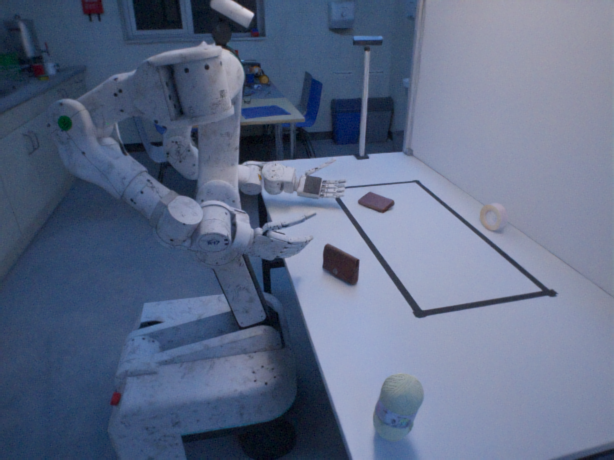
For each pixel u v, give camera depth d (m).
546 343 0.893
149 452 1.272
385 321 0.961
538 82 1.202
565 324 0.947
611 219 1.018
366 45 1.775
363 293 1.056
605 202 1.030
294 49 4.422
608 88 0.985
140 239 2.828
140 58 4.151
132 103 0.816
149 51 4.140
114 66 4.133
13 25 3.409
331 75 4.629
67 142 0.818
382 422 0.666
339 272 1.103
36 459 1.427
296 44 4.403
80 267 2.520
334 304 1.017
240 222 0.966
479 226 1.378
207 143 1.075
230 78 0.886
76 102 0.806
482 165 1.511
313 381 1.749
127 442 1.235
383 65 4.698
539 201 1.254
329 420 1.580
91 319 2.095
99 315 2.123
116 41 4.036
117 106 0.820
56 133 0.815
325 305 1.014
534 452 0.670
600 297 1.035
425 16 1.778
